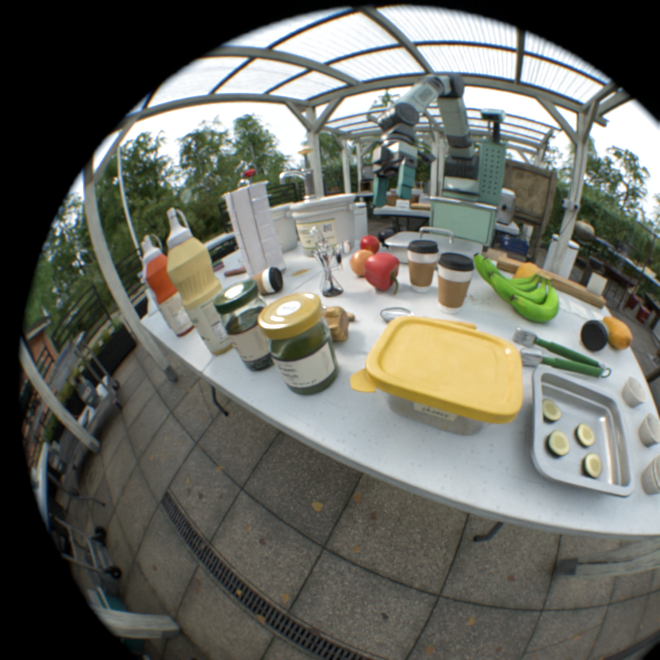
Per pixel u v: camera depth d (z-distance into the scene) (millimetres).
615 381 288
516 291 381
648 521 120
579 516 163
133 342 1735
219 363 336
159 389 1268
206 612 400
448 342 240
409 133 271
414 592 601
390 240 539
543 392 267
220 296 239
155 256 262
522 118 1264
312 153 1605
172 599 362
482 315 404
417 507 830
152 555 483
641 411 239
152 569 425
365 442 243
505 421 182
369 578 642
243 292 232
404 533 762
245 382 304
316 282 518
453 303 379
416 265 406
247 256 476
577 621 337
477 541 693
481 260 420
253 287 241
